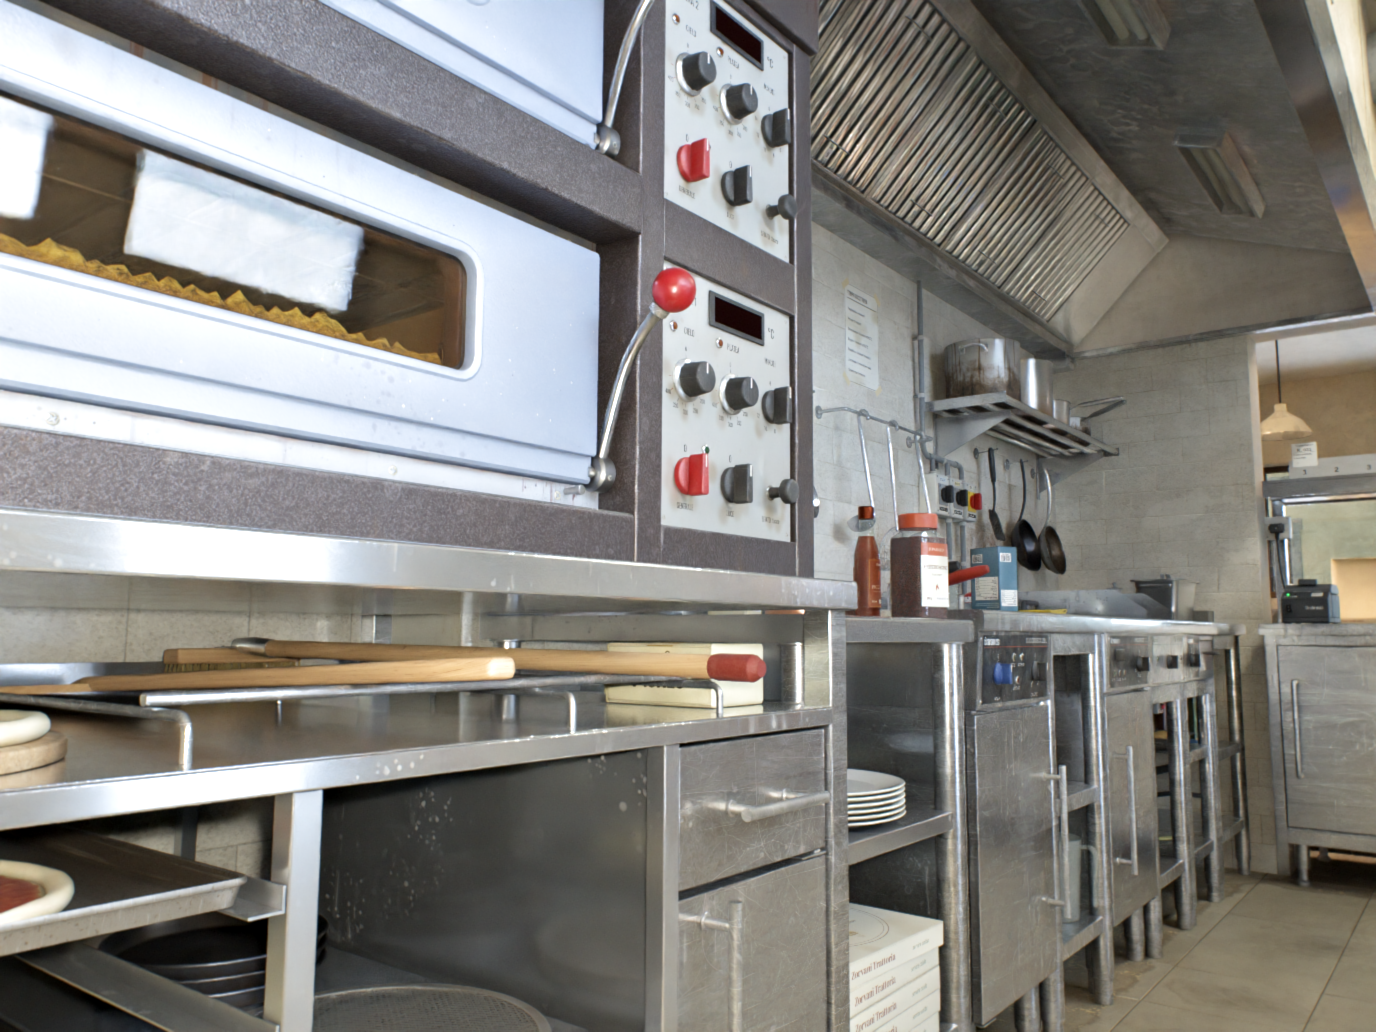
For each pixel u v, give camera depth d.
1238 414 4.002
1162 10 2.454
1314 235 3.723
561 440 1.035
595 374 1.082
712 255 1.213
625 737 0.975
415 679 0.799
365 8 0.892
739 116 1.267
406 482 0.852
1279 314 3.927
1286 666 3.652
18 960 1.260
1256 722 3.865
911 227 3.151
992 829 1.933
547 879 1.142
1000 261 3.567
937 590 1.842
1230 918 3.183
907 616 1.840
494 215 0.984
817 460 2.858
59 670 1.481
